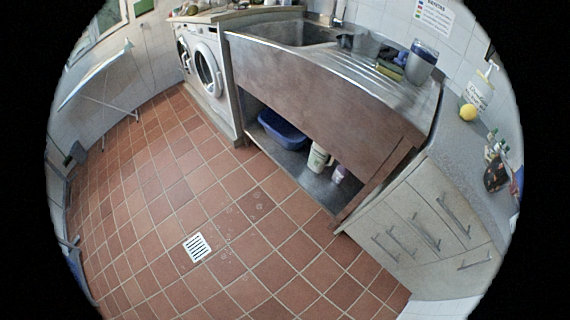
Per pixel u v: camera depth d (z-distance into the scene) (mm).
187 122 1548
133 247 848
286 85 604
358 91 398
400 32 563
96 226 839
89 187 1028
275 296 817
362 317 711
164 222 1004
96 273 587
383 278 857
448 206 336
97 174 1131
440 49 448
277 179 1254
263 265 923
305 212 1126
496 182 175
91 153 1275
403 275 661
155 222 993
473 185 224
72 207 830
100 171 1157
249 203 1143
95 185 1058
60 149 809
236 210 1109
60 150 801
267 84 685
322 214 1121
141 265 789
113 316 414
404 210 495
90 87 953
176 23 1076
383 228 633
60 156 834
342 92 439
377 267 907
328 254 974
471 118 333
